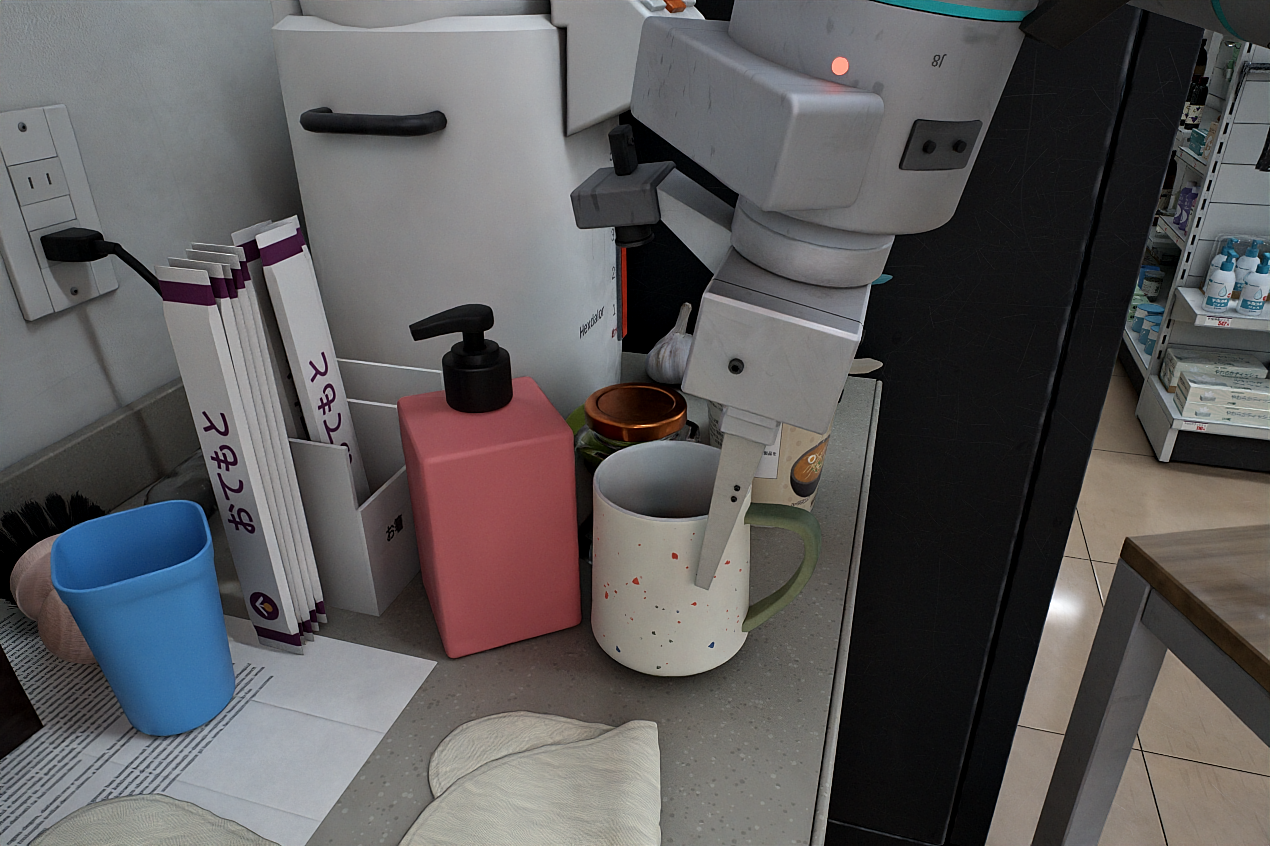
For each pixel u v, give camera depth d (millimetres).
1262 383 2360
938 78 267
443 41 516
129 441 613
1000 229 748
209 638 409
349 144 562
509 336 604
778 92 254
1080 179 713
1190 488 2341
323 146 571
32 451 561
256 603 462
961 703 981
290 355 445
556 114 558
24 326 544
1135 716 583
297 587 464
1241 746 1556
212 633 411
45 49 534
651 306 876
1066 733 624
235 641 485
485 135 541
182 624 394
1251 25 254
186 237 659
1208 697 1663
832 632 488
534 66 535
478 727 425
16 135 517
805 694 446
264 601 458
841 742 1059
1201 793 1467
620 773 386
